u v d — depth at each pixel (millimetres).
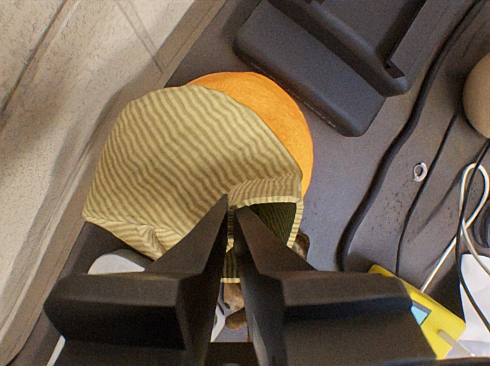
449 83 201
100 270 167
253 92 147
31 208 172
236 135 147
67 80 130
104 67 160
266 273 68
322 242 209
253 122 147
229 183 151
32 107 115
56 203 214
